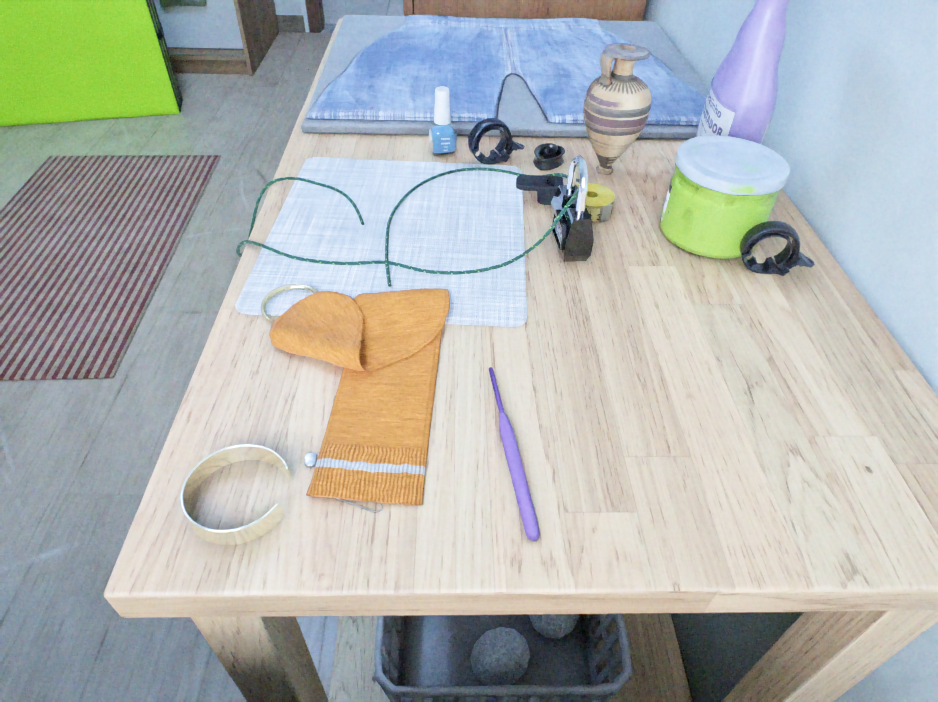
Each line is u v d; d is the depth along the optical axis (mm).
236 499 383
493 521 377
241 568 352
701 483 401
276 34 3321
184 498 369
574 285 545
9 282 1779
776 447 423
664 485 399
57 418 1438
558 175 642
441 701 748
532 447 418
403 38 942
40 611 1122
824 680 512
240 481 393
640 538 371
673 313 522
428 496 388
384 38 943
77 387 1508
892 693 537
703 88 844
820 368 479
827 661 489
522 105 788
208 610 353
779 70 725
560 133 747
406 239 586
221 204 2116
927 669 498
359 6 3746
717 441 425
